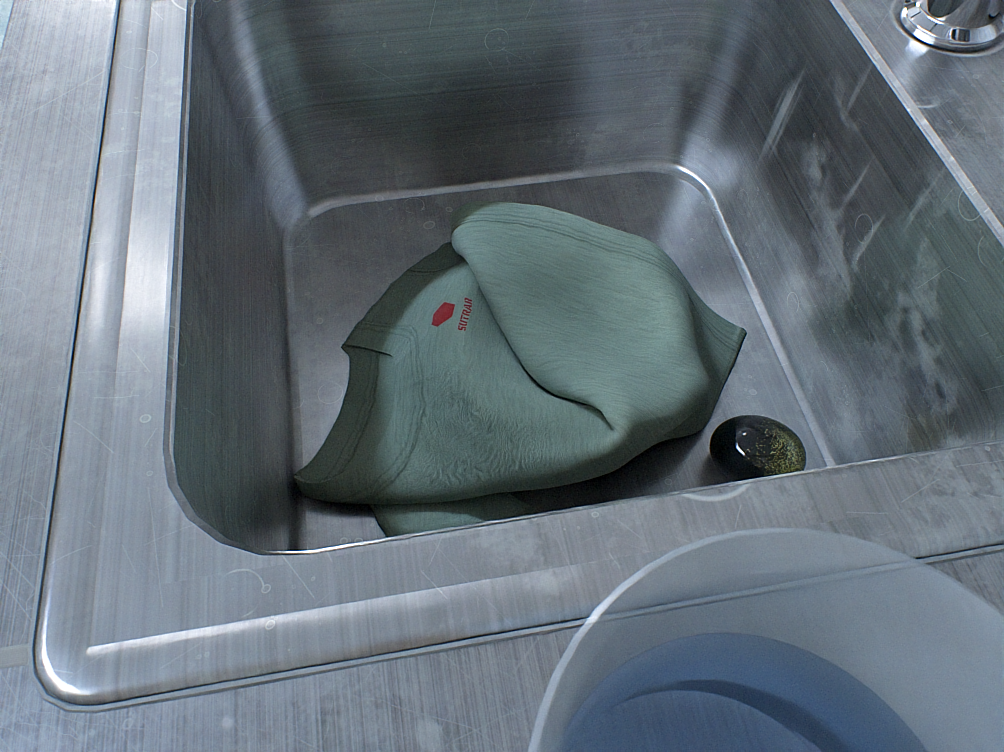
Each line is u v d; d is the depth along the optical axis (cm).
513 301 50.8
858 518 29.0
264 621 26.6
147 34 44.2
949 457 30.5
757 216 58.8
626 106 62.5
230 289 43.3
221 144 47.1
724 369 55.3
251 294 48.0
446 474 48.7
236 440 39.3
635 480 51.2
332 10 52.6
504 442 46.8
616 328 51.2
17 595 27.2
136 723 25.1
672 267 54.9
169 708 25.3
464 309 51.2
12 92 41.6
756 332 57.9
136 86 41.6
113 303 33.7
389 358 54.4
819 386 53.1
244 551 28.0
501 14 54.9
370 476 48.7
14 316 33.7
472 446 47.9
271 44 53.3
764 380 55.6
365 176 63.2
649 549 28.3
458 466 48.4
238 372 41.9
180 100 41.2
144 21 44.7
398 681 25.9
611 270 53.1
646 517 28.9
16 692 25.5
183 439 31.8
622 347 50.2
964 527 28.8
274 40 53.2
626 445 44.8
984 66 44.0
